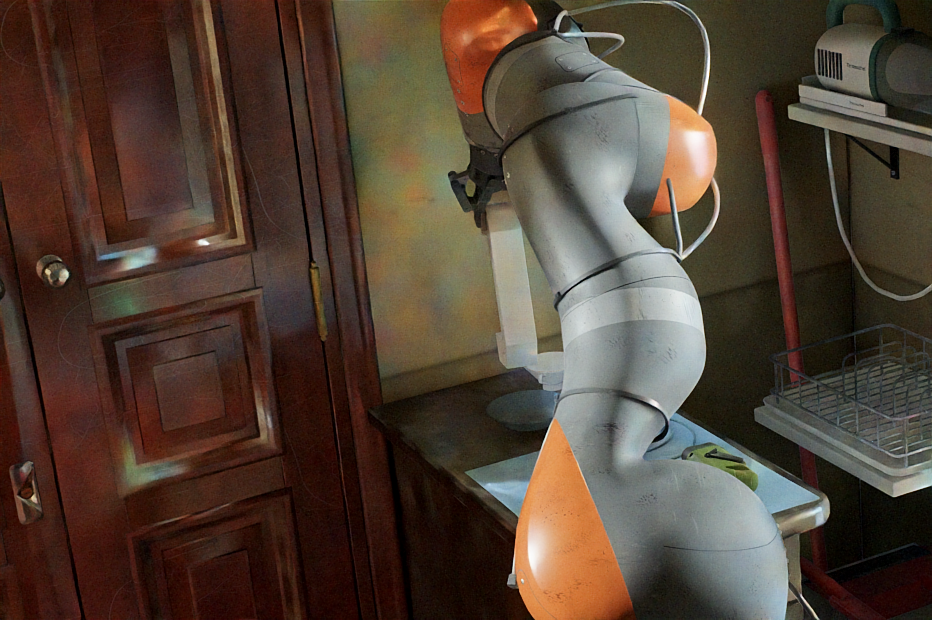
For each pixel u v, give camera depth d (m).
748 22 2.639
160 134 2.309
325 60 2.358
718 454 2.133
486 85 1.921
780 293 2.729
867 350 2.583
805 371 2.849
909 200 2.658
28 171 2.247
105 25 2.244
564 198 1.647
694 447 2.173
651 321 1.595
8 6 2.186
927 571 2.740
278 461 2.497
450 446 2.338
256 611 2.544
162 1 2.271
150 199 2.325
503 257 2.274
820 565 2.809
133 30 2.260
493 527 2.129
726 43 2.632
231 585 2.516
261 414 2.474
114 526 2.417
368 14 2.384
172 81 2.298
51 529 2.380
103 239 2.326
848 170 2.792
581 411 1.573
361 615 2.611
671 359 1.591
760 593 1.514
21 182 2.247
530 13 2.056
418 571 2.547
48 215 2.272
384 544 2.585
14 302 2.282
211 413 2.438
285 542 2.532
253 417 2.480
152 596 2.469
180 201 2.343
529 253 2.581
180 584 2.489
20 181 2.246
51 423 2.343
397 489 2.554
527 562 1.537
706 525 1.497
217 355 2.424
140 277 2.344
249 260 2.403
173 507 2.447
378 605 2.608
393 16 2.400
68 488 2.375
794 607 2.134
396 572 2.598
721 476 1.549
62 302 2.308
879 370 2.699
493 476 2.227
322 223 2.428
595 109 1.682
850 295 2.849
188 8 2.297
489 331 2.585
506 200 2.543
